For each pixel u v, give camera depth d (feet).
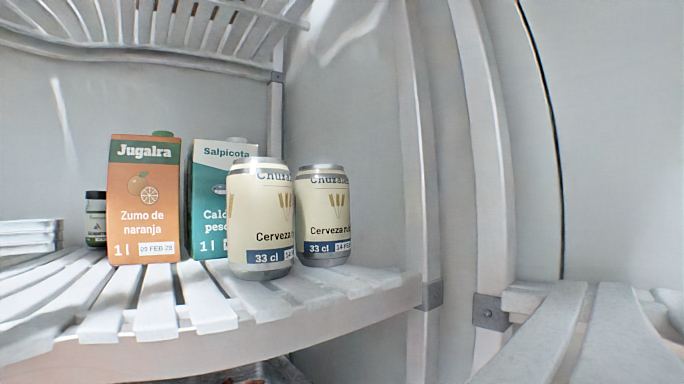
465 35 0.729
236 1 1.239
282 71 2.222
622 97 0.456
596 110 0.529
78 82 1.262
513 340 0.338
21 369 0.272
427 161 0.901
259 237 0.750
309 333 0.605
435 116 0.996
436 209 0.913
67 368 0.297
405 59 0.935
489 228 0.687
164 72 1.680
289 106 2.097
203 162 1.102
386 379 1.168
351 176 1.425
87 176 1.343
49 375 0.285
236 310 0.598
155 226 0.973
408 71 0.926
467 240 0.883
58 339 0.295
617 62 0.453
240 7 1.270
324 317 0.633
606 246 0.511
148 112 1.616
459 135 0.913
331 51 1.607
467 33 0.722
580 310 0.390
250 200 0.754
